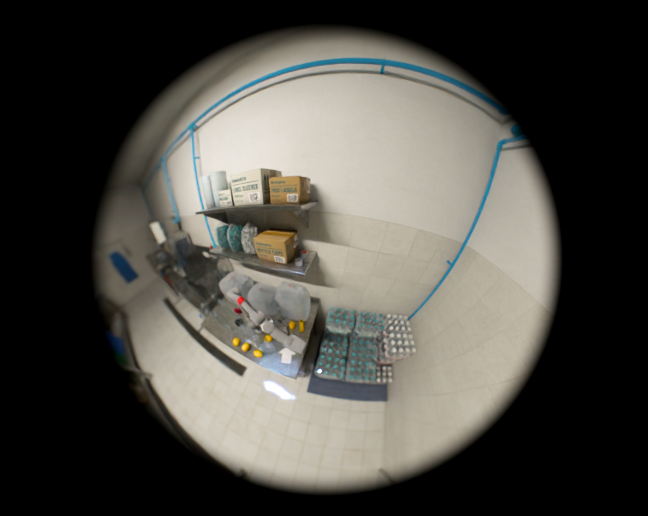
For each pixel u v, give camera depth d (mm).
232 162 539
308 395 829
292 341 528
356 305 1040
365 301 986
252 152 497
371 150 418
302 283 1019
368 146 410
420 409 348
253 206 446
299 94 284
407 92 190
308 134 420
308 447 354
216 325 727
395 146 376
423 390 435
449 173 352
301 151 478
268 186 462
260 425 463
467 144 225
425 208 497
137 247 1051
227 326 752
